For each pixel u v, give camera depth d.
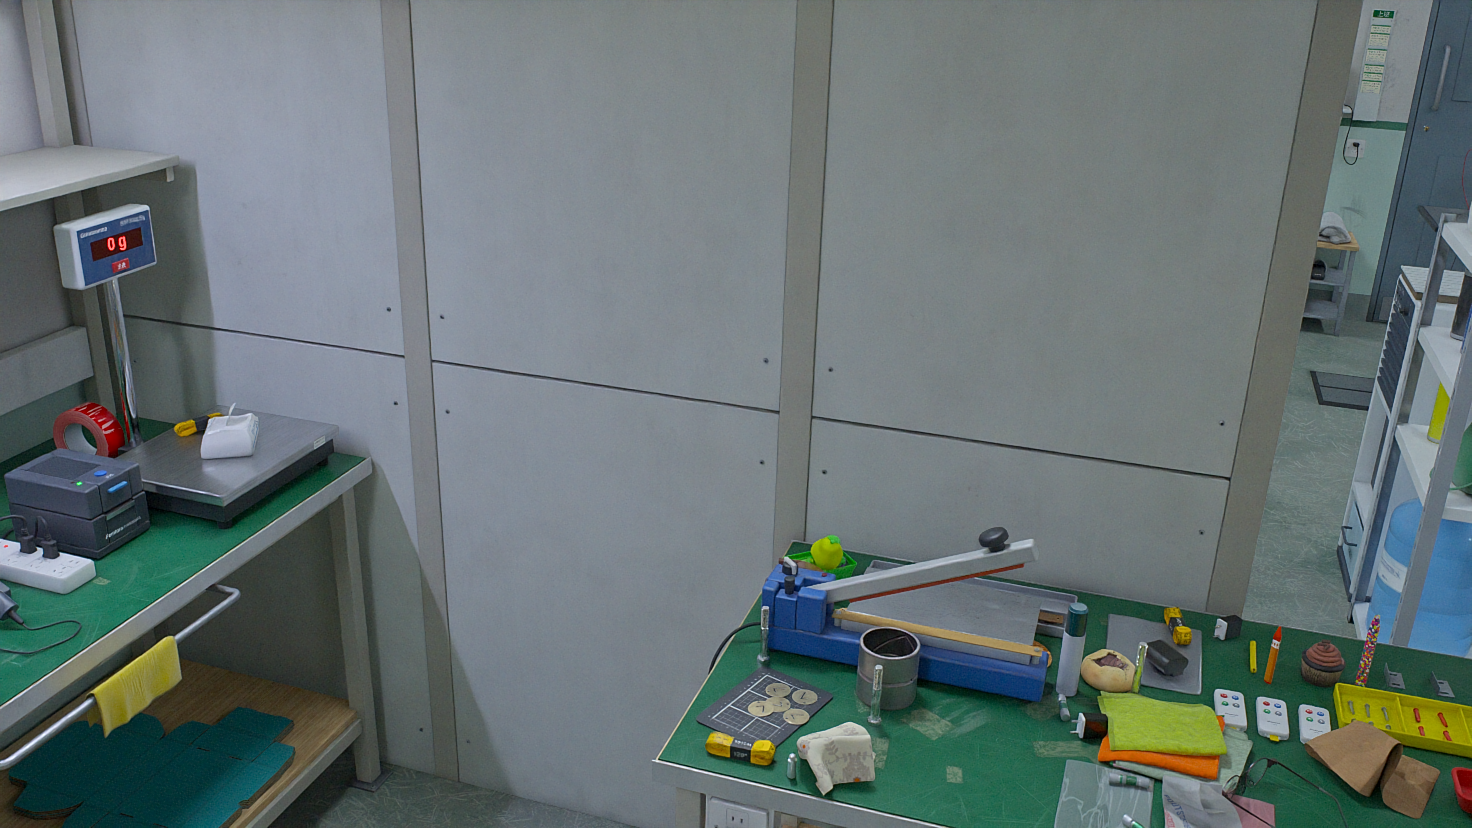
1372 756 1.719
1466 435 3.080
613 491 2.505
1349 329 6.278
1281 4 1.841
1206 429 2.092
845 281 2.202
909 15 2.015
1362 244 6.285
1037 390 2.161
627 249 2.314
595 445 2.481
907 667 1.872
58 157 2.457
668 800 2.736
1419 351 3.384
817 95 2.102
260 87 2.442
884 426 2.291
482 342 2.482
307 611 2.883
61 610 2.050
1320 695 1.955
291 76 2.412
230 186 2.545
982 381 2.186
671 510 2.477
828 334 2.247
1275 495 4.462
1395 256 6.258
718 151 2.194
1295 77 1.868
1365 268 6.318
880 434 2.281
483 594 2.700
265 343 2.654
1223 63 1.893
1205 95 1.917
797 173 2.159
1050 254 2.074
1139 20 1.910
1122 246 2.033
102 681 2.895
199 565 2.201
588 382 2.437
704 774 1.751
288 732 2.739
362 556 2.772
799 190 2.168
